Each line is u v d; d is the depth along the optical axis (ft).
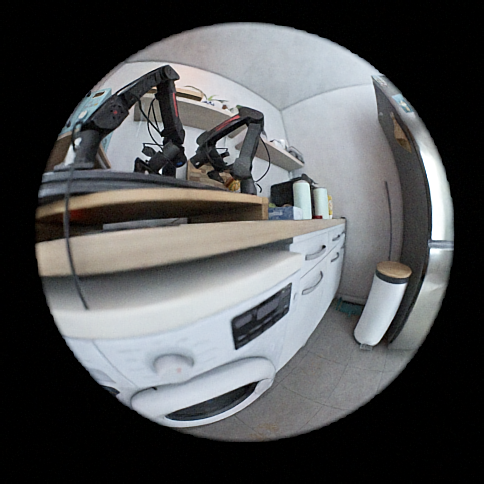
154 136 1.695
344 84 1.493
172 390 0.220
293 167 4.213
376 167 2.241
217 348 0.433
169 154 1.055
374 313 1.380
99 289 0.263
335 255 2.364
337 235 2.389
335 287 3.070
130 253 0.305
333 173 3.535
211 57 1.232
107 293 0.264
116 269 0.268
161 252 0.378
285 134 4.655
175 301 0.340
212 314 0.419
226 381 0.383
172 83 0.543
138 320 0.243
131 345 0.202
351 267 3.335
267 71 2.047
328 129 3.163
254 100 3.373
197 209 0.983
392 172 1.802
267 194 3.843
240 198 0.744
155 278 0.482
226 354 0.465
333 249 2.147
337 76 1.255
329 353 1.606
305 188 1.559
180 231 0.421
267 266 0.648
